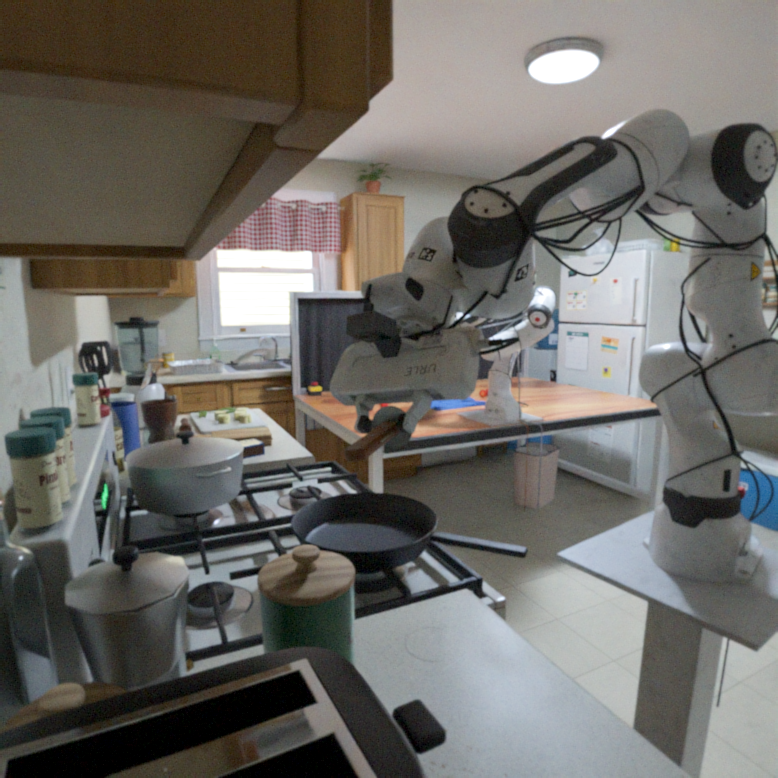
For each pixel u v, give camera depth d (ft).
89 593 1.371
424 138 11.230
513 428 7.750
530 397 10.201
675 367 2.758
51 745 0.821
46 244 1.485
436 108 9.483
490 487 12.390
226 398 10.763
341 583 1.708
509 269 1.961
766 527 9.790
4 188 0.798
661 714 2.981
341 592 1.682
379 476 7.065
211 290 12.070
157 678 1.431
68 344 5.097
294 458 4.610
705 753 4.778
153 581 1.431
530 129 10.610
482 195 1.873
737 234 2.484
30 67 0.325
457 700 1.728
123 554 1.432
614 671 6.002
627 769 1.433
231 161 0.693
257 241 12.210
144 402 5.089
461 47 7.164
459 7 6.151
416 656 1.959
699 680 2.839
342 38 0.407
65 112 0.498
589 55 7.004
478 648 2.001
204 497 3.328
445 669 1.884
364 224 12.432
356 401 2.088
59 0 0.323
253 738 0.850
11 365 2.917
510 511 10.919
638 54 7.257
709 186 2.333
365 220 12.459
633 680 5.837
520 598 7.623
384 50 0.512
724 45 6.879
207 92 0.375
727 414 11.694
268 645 1.713
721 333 2.531
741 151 2.168
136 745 0.889
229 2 0.367
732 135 2.194
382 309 2.108
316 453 11.739
